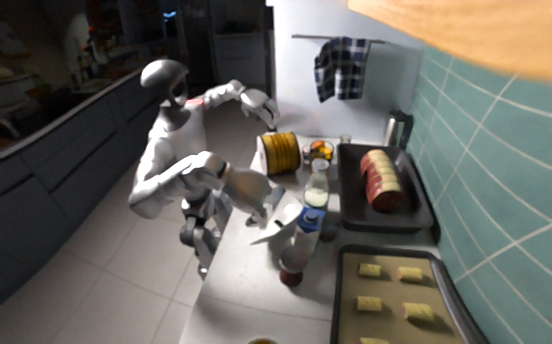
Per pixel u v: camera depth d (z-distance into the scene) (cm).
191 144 73.8
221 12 387.2
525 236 31.7
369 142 94.3
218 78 423.9
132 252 155.3
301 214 52.7
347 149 84.7
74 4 395.4
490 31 10.6
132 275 139.5
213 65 397.9
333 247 57.3
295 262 44.3
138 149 244.3
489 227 36.8
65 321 113.6
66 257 148.2
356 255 53.8
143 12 420.7
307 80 88.2
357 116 90.7
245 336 40.8
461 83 47.6
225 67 408.4
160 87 62.7
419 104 72.5
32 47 411.9
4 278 119.2
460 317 38.0
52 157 142.0
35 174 130.0
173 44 390.8
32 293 127.5
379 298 42.1
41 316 116.8
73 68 237.2
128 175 230.7
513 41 9.5
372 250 53.4
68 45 459.7
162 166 60.7
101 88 189.4
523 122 33.1
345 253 54.8
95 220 180.4
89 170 179.0
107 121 196.1
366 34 72.2
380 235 58.0
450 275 44.7
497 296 35.1
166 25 374.9
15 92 354.2
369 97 84.9
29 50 406.4
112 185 214.5
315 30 76.6
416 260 49.4
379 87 81.5
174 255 154.2
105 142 197.3
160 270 143.9
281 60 86.3
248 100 85.1
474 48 11.5
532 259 31.1
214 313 45.3
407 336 37.1
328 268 52.5
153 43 410.0
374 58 76.1
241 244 60.7
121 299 124.4
